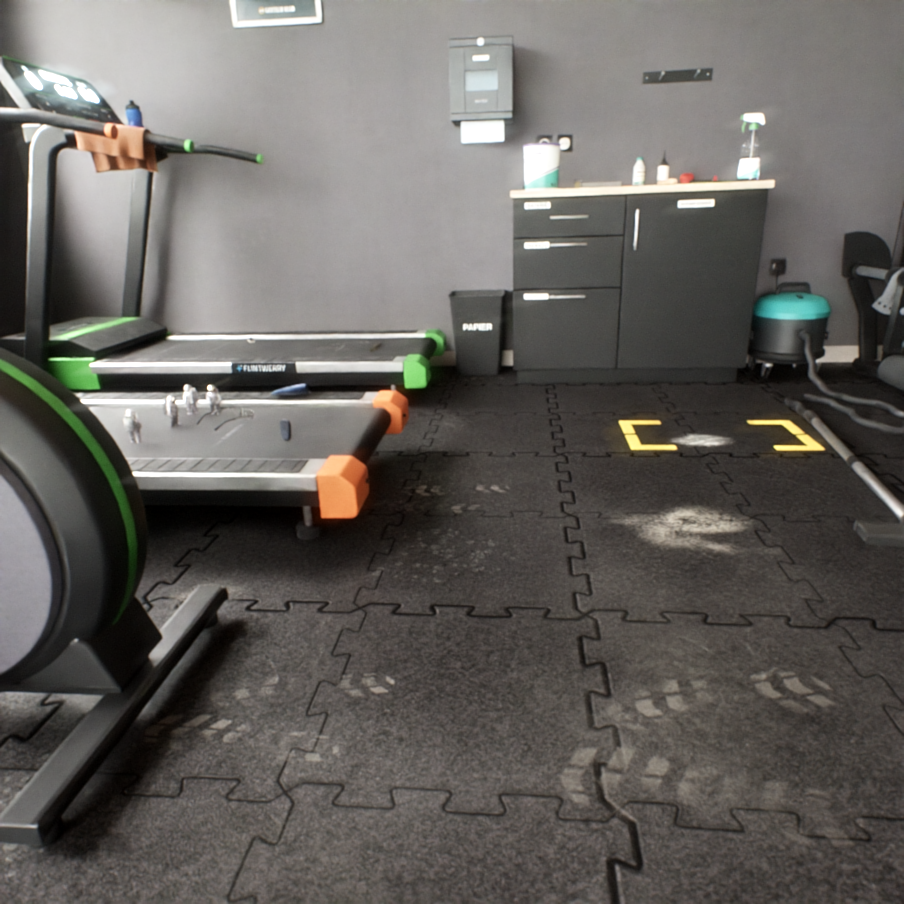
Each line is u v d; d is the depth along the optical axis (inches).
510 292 141.99
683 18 122.22
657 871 34.97
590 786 40.09
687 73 124.93
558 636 54.01
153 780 41.61
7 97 138.37
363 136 134.19
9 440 37.75
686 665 50.21
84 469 39.74
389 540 70.63
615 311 122.85
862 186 128.83
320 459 69.96
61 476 38.75
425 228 139.14
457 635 54.54
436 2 125.05
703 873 34.81
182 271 147.32
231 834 37.82
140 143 105.20
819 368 135.48
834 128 125.94
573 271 121.12
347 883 34.85
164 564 67.32
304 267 144.39
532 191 116.40
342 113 133.12
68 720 46.86
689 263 118.75
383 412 88.39
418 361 113.94
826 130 126.17
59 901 34.58
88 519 39.72
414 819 38.31
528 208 118.15
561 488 82.23
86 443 40.46
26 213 144.07
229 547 70.30
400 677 49.88
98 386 122.84
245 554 68.73
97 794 40.79
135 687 45.79
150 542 71.98
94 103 125.93
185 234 144.44
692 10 121.68
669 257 118.73
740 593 59.16
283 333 143.88
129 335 134.03
